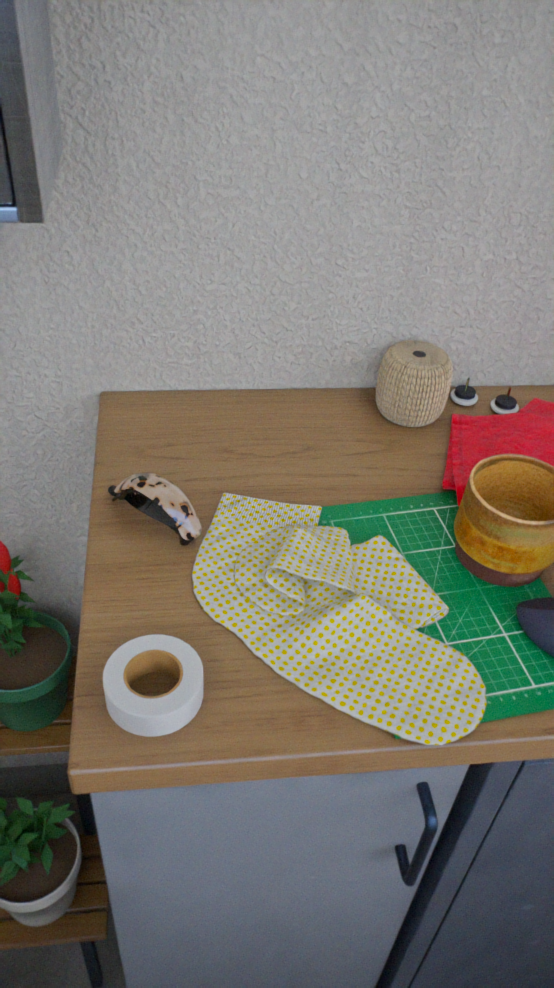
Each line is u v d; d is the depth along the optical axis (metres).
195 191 0.728
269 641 0.613
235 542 0.692
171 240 0.756
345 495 0.751
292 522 0.715
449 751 0.562
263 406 0.851
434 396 0.808
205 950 0.832
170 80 0.664
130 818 0.627
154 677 0.585
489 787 0.640
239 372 0.863
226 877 0.719
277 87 0.678
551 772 0.635
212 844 0.673
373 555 0.681
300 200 0.745
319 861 0.719
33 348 0.816
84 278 0.772
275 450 0.796
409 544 0.703
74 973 1.192
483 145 0.730
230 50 0.655
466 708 0.576
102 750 0.539
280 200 0.743
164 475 0.757
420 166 0.737
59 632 1.031
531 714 0.581
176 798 0.614
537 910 0.837
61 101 0.666
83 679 0.580
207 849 0.678
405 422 0.829
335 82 0.680
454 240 0.790
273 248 0.773
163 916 0.761
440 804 0.672
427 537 0.711
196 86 0.670
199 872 0.706
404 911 0.823
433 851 0.771
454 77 0.689
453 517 0.733
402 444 0.816
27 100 0.518
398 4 0.647
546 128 0.727
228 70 0.664
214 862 0.696
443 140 0.723
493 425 0.822
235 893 0.745
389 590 0.655
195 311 0.809
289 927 0.816
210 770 0.542
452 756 0.568
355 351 0.863
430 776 0.637
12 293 0.773
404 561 0.671
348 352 0.862
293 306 0.818
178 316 0.810
